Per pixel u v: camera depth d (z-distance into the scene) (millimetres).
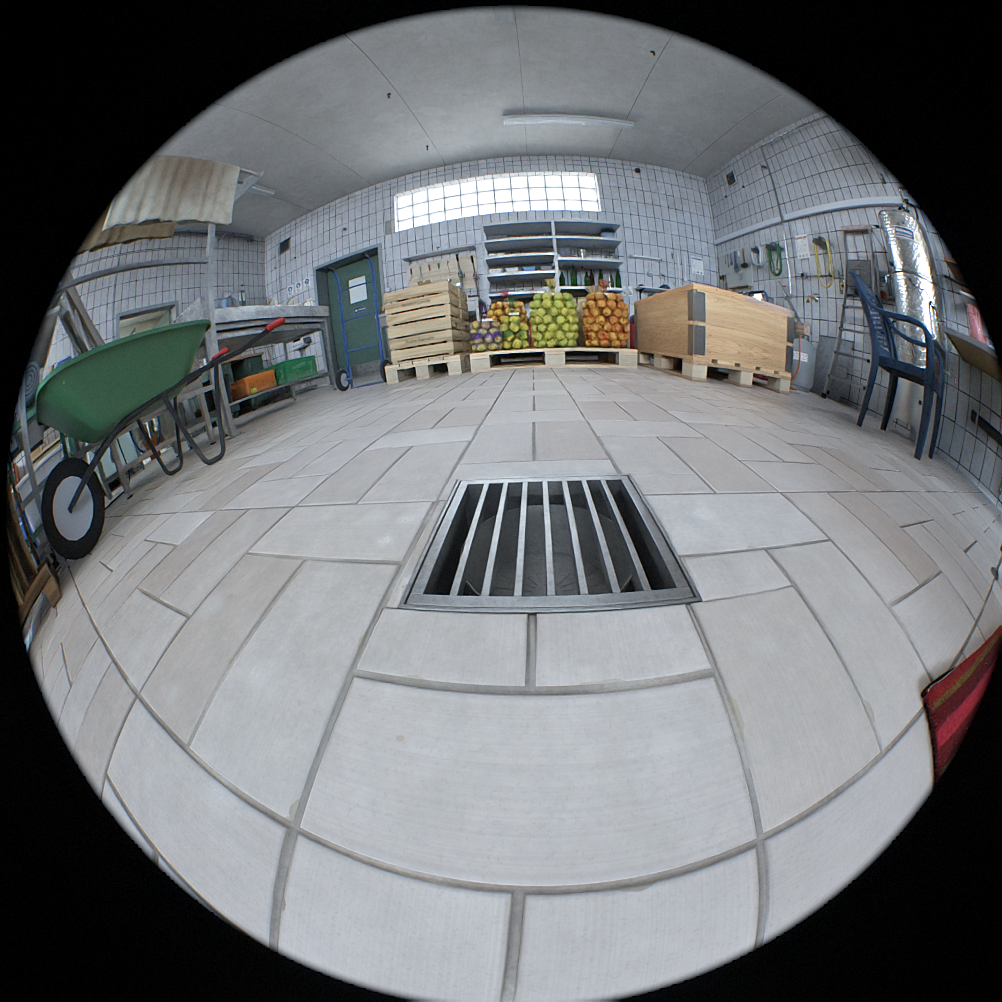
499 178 2753
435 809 103
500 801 109
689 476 410
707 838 67
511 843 87
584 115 1360
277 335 2016
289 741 124
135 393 412
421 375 2116
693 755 114
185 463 1036
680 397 989
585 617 217
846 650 129
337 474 518
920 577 136
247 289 3003
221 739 106
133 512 528
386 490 436
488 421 742
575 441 565
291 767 108
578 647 195
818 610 172
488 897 58
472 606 236
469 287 3629
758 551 253
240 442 1102
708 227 2711
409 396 1321
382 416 962
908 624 106
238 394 1810
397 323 1941
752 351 1318
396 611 232
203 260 710
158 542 345
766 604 195
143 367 408
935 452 627
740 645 170
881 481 355
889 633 115
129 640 141
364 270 3695
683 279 3267
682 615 205
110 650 112
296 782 100
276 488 496
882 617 132
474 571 383
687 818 82
